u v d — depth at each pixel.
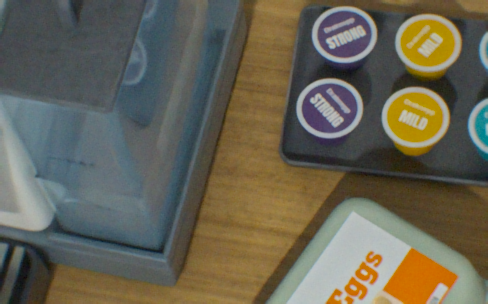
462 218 0.873
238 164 0.901
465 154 0.889
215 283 0.867
